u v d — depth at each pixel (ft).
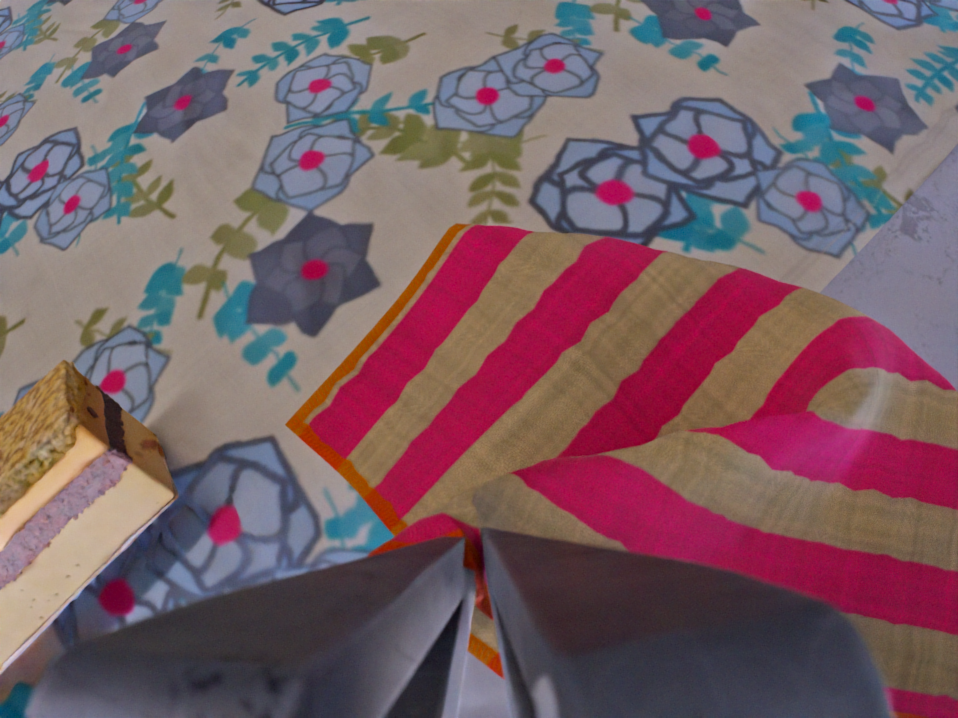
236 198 0.690
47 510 0.398
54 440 0.384
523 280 0.562
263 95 0.768
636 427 0.505
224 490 0.538
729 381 0.533
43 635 0.486
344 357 0.586
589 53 0.750
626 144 0.675
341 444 0.540
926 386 0.495
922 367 0.499
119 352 0.612
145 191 0.713
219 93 0.782
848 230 0.605
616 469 0.411
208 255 0.656
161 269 0.655
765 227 0.614
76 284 0.660
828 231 0.606
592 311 0.536
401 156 0.693
